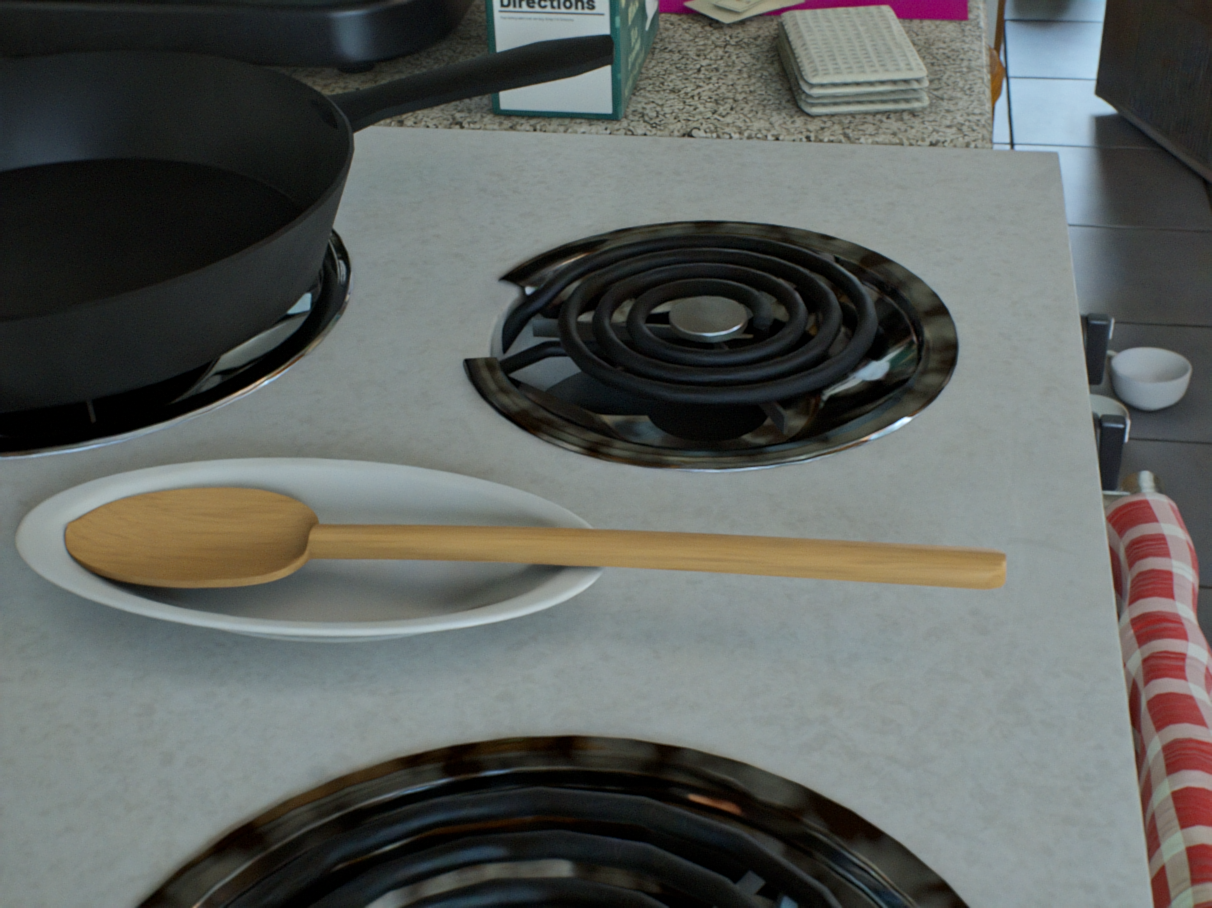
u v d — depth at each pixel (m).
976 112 0.911
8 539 0.624
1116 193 2.915
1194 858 0.676
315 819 0.504
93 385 0.668
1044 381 0.691
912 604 0.579
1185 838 0.685
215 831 0.503
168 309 0.656
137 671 0.562
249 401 0.696
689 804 0.514
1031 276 0.763
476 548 0.566
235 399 0.697
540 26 0.893
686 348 0.699
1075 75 3.340
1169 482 2.227
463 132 0.909
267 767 0.524
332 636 0.560
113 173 0.840
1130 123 3.148
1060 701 0.538
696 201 0.834
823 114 0.912
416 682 0.554
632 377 0.682
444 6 0.985
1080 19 3.584
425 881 0.507
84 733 0.539
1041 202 0.822
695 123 0.910
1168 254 2.733
